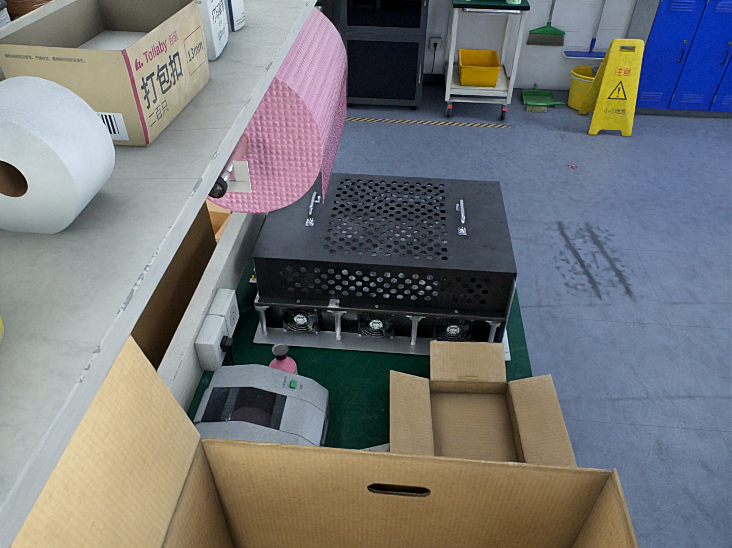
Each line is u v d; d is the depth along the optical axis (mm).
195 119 520
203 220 1615
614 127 4004
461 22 4402
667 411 2194
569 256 2943
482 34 4446
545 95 4551
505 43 4401
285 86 901
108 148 390
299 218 1437
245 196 1041
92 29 560
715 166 3704
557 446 1137
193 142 485
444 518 882
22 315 320
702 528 1839
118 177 439
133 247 370
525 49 4491
